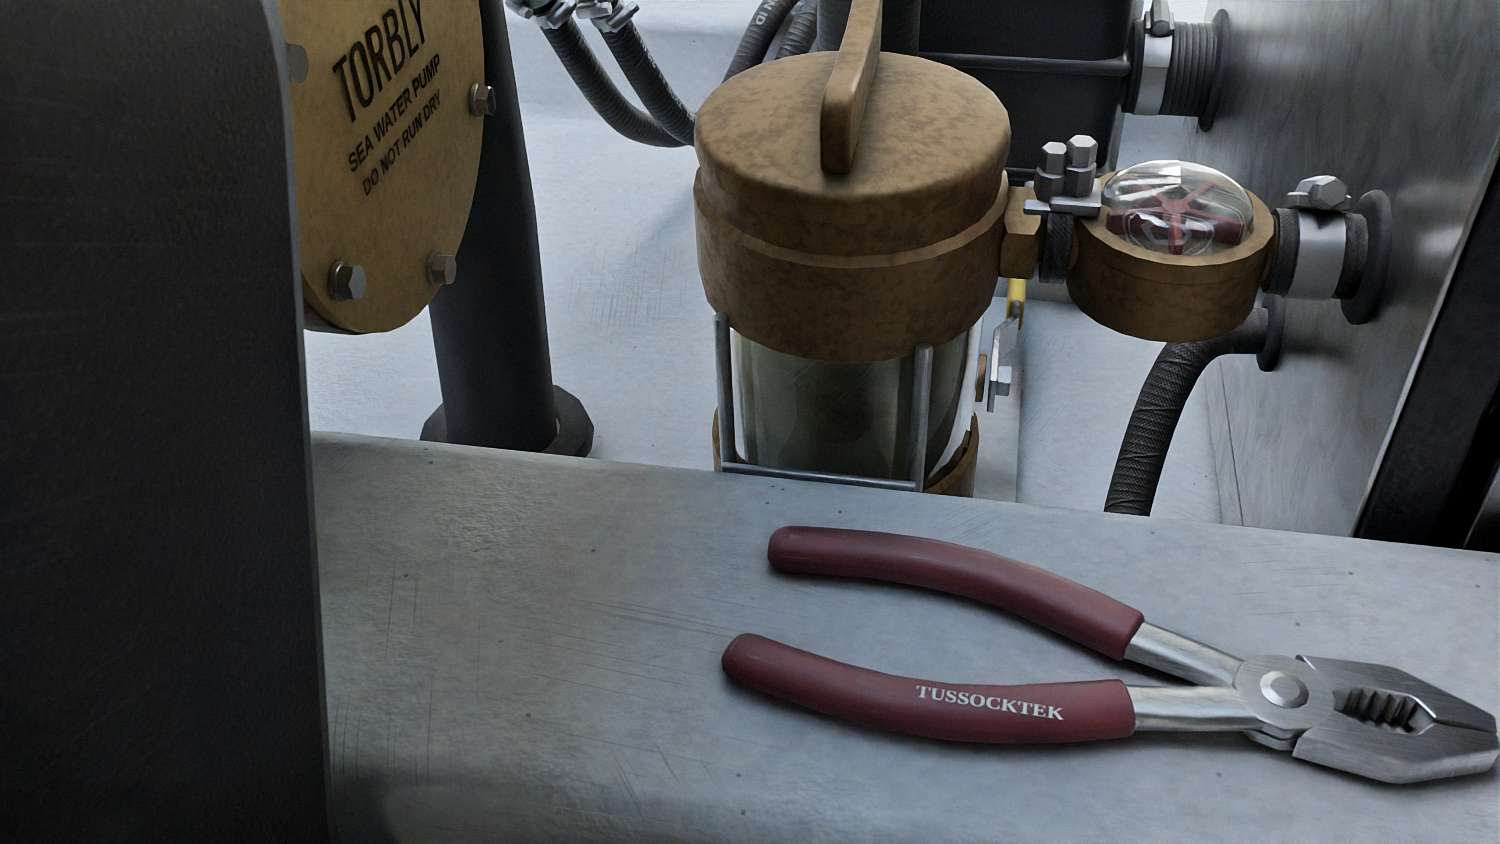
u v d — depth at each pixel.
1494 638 0.312
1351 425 0.367
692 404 0.657
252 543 0.216
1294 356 0.439
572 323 0.706
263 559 0.220
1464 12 0.310
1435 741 0.279
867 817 0.280
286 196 0.216
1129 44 0.645
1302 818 0.277
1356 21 0.404
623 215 0.775
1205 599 0.324
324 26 0.303
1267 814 0.277
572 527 0.348
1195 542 0.339
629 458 0.633
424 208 0.367
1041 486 0.610
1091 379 0.659
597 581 0.333
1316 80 0.447
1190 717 0.287
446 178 0.380
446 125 0.376
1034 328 0.688
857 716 0.293
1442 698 0.287
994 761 0.289
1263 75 0.537
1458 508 0.362
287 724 0.234
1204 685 0.299
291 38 0.289
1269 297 0.470
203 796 0.209
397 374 0.682
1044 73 0.634
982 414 0.638
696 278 0.729
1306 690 0.290
